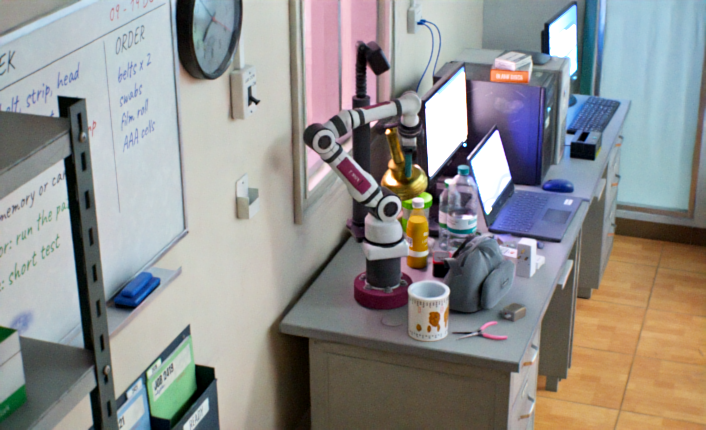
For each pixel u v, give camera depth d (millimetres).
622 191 5584
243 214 3082
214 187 2940
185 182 2744
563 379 4469
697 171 5387
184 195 2747
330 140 3194
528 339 3265
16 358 1421
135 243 2562
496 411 3247
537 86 4087
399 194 3476
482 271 3380
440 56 4827
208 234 2941
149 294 2513
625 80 5382
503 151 4126
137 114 2499
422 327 3241
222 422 3170
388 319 3374
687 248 5476
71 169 1472
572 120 4803
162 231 2675
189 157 2788
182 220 2764
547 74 4209
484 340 3260
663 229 5528
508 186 4115
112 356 2554
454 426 3313
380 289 3436
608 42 5344
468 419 3288
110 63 2368
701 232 5469
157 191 2628
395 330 3317
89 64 2293
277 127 3278
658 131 5417
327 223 3772
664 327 4813
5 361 1401
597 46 5332
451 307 3392
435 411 3316
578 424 4196
